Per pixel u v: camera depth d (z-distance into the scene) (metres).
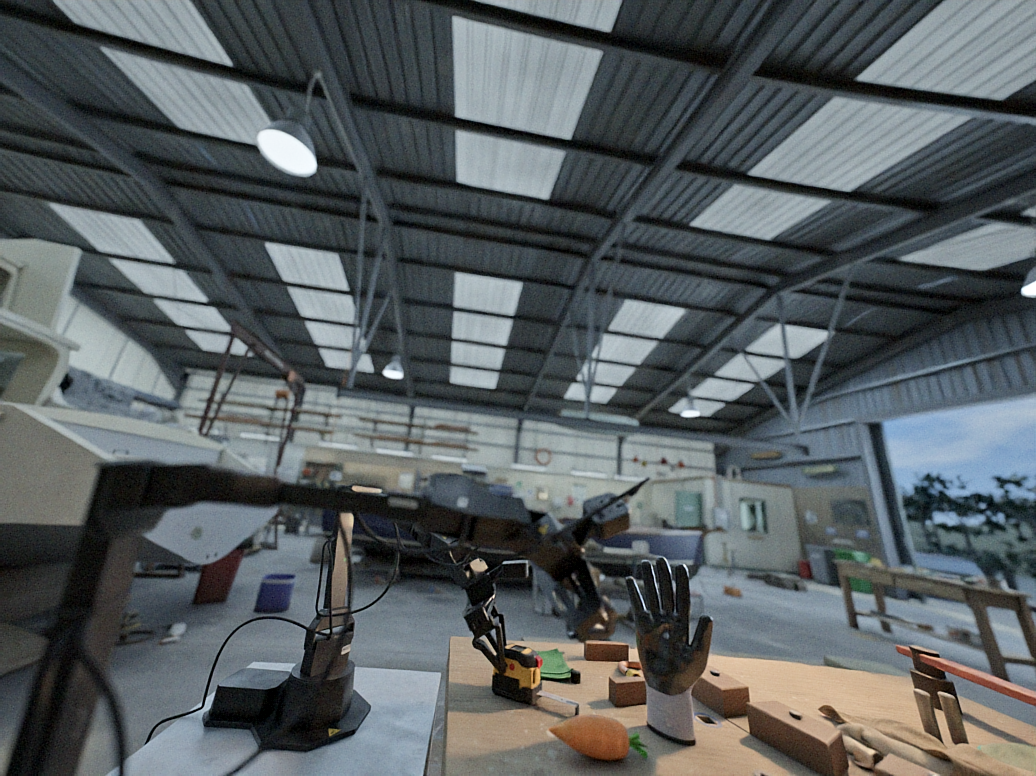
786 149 4.853
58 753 0.295
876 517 9.444
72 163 7.068
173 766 0.652
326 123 5.340
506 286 9.016
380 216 6.836
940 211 5.504
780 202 5.839
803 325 9.413
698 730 0.620
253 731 0.732
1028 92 4.031
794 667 0.966
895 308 8.599
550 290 9.032
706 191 5.771
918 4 3.364
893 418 9.463
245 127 5.693
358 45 4.166
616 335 10.117
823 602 7.159
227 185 7.182
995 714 0.886
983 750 0.711
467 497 0.421
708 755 0.560
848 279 6.577
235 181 6.830
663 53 3.815
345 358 12.424
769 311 9.174
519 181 6.072
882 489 9.614
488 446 14.550
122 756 0.261
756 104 4.293
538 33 3.650
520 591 5.336
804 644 4.265
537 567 0.453
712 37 3.702
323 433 13.484
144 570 4.326
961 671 0.825
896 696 0.887
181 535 2.693
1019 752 0.692
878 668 2.556
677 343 10.352
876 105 4.215
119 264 9.316
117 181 7.341
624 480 14.598
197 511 2.817
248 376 14.044
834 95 3.967
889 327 9.381
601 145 5.108
